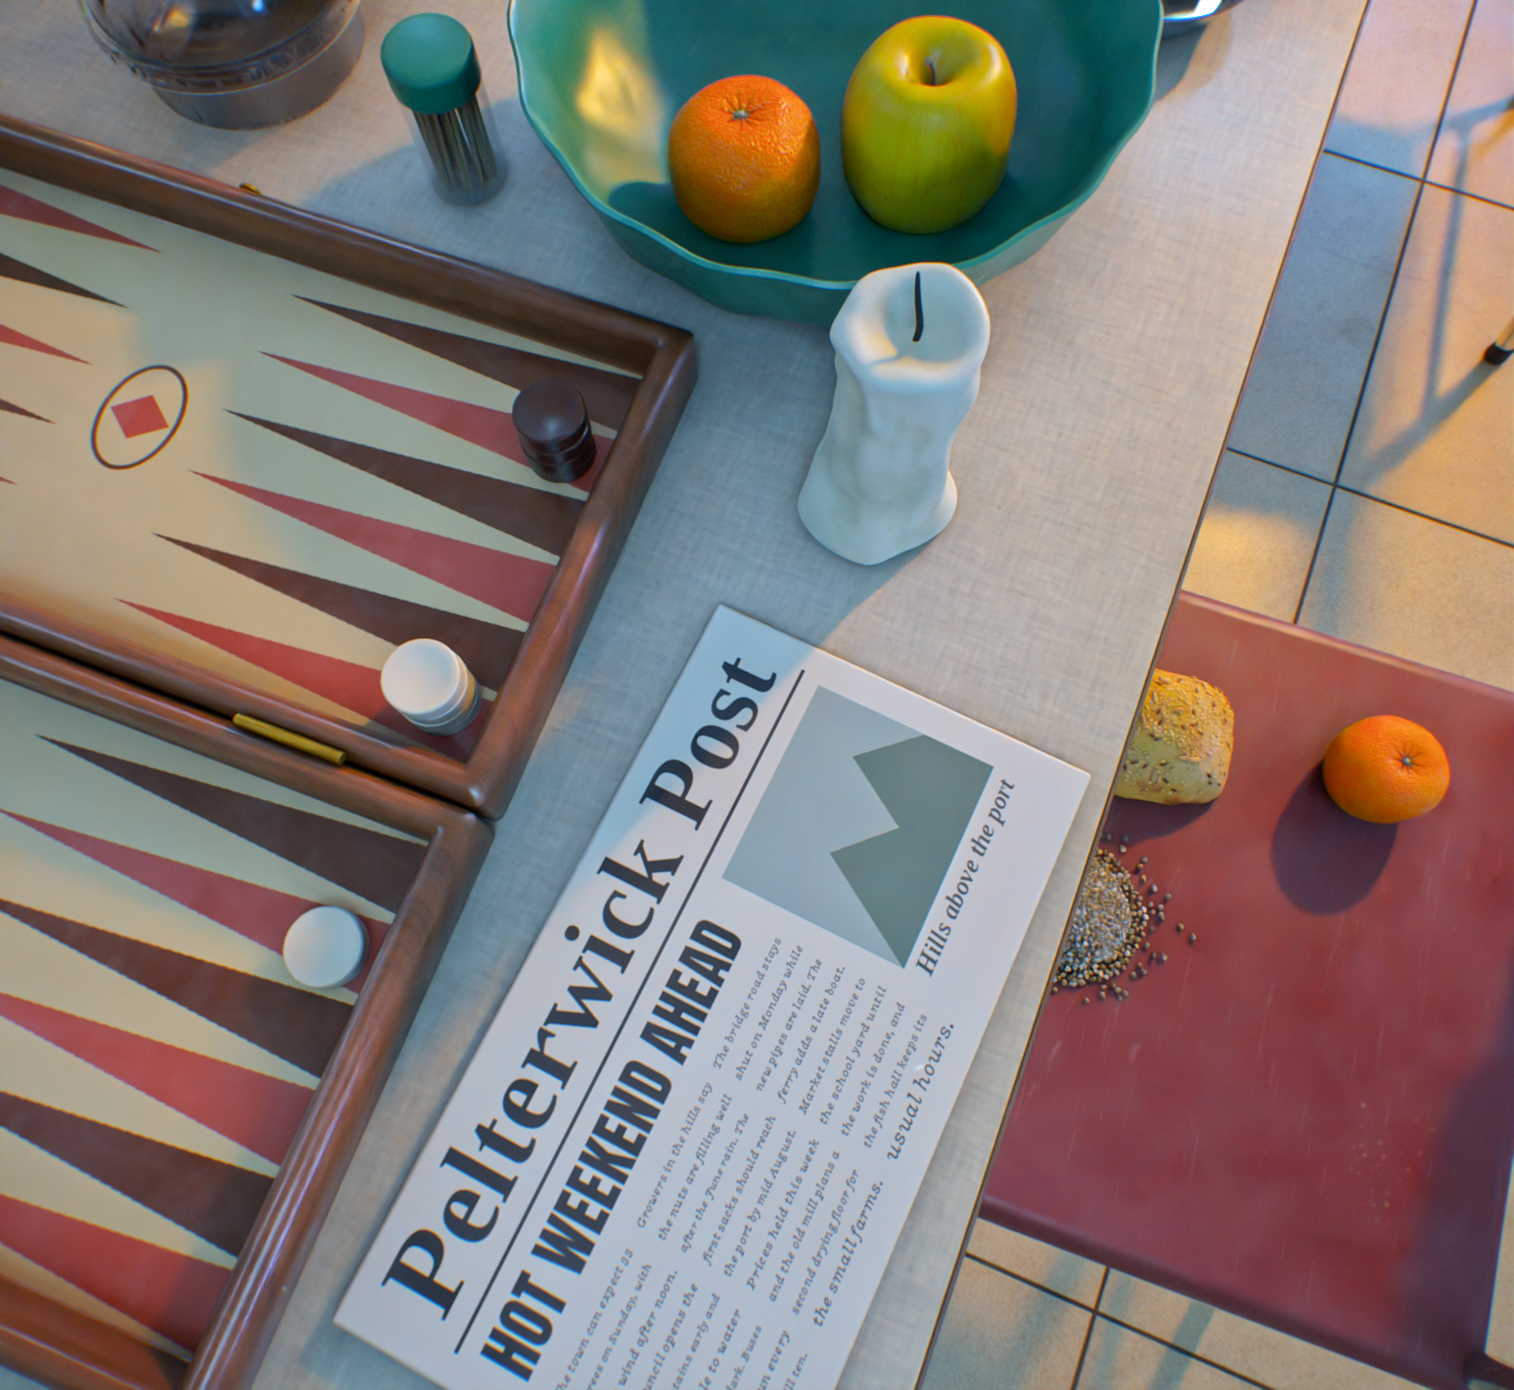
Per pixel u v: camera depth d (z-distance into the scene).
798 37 0.488
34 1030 0.365
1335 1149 0.600
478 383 0.435
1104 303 0.453
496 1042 0.364
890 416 0.329
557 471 0.412
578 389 0.434
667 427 0.423
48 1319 0.330
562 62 0.440
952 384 0.317
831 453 0.380
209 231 0.455
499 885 0.386
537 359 0.438
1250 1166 0.598
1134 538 0.422
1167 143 0.476
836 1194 0.349
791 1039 0.363
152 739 0.394
